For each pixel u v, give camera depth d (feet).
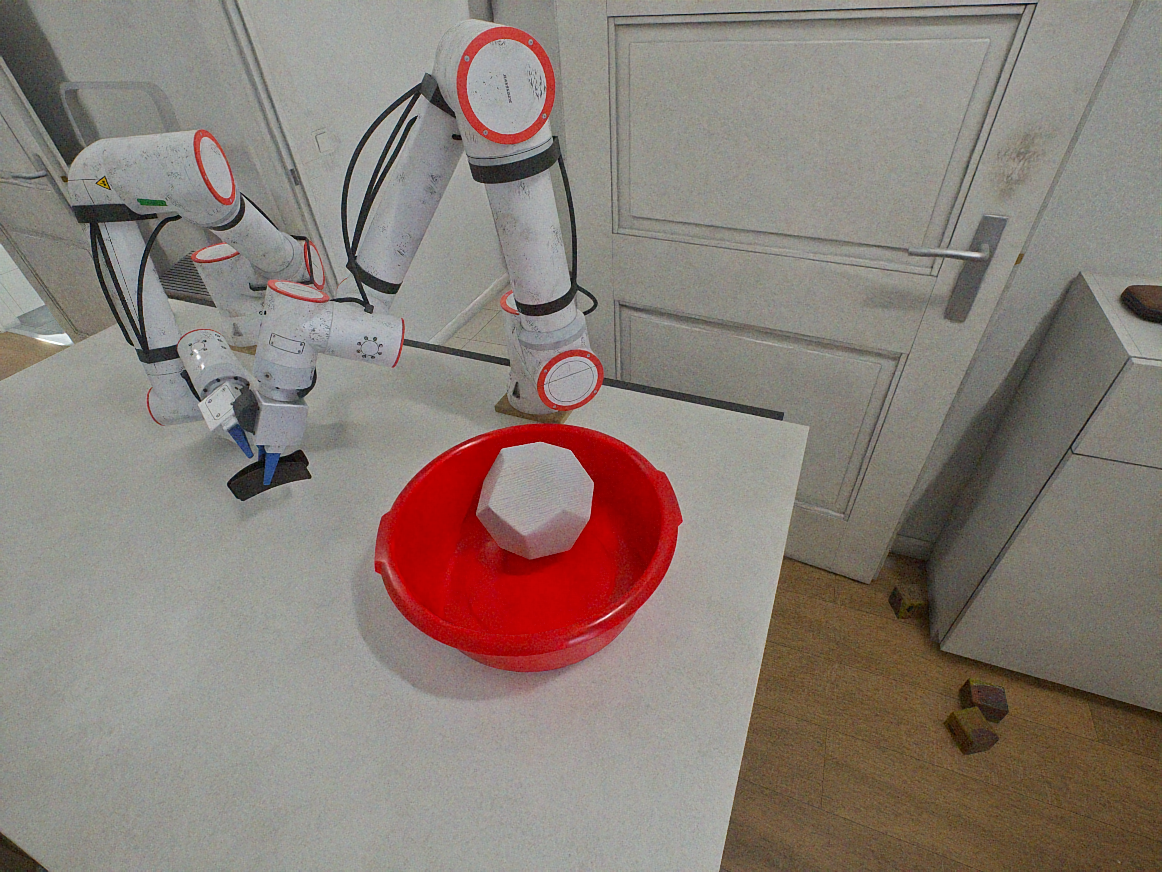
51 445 3.821
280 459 2.947
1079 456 3.427
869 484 4.935
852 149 3.555
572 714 2.256
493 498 2.530
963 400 4.720
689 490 3.154
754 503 3.052
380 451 3.569
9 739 2.313
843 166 3.632
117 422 3.980
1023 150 3.158
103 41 5.748
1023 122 3.089
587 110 4.160
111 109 6.280
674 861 1.872
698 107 3.825
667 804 1.999
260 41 5.334
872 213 3.713
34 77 6.418
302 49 6.257
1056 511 3.704
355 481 3.371
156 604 2.779
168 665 2.524
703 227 4.316
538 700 2.307
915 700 4.792
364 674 2.437
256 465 2.927
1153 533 3.551
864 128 3.461
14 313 11.637
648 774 2.075
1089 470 3.457
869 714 4.727
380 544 2.396
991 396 4.613
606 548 2.871
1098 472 3.444
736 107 3.718
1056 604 4.158
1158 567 3.679
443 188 2.799
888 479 4.815
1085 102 2.933
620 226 4.636
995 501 4.407
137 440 3.807
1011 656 4.642
